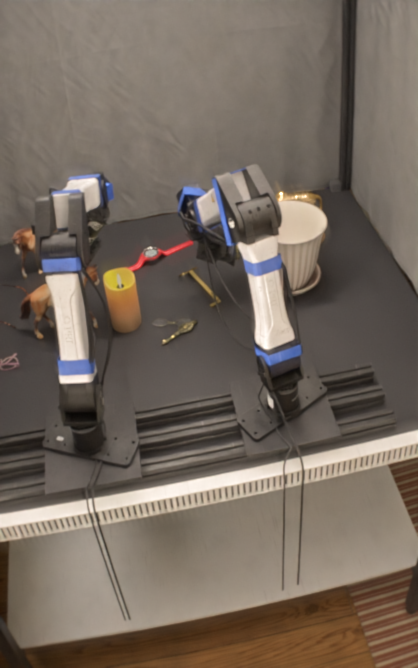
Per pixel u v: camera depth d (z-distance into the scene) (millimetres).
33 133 1796
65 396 1241
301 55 1805
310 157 2003
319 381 1415
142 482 1302
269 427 1320
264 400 1374
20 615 1758
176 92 1806
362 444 1333
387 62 1584
